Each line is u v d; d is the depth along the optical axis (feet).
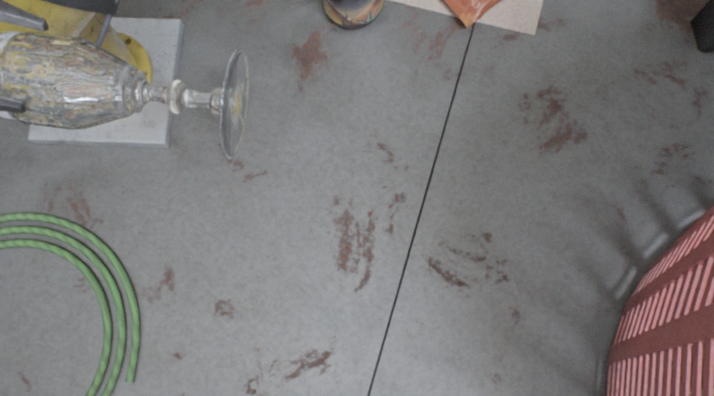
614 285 2.514
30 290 2.564
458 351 2.462
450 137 2.692
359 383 2.440
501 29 2.819
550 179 2.633
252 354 2.478
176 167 2.686
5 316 2.539
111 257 2.559
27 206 2.657
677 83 2.732
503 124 2.702
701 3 2.829
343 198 2.633
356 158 2.677
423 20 2.839
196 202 2.644
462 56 2.789
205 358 2.478
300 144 2.700
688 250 1.865
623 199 2.604
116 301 2.512
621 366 2.172
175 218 2.628
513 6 2.831
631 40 2.790
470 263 2.550
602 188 2.618
